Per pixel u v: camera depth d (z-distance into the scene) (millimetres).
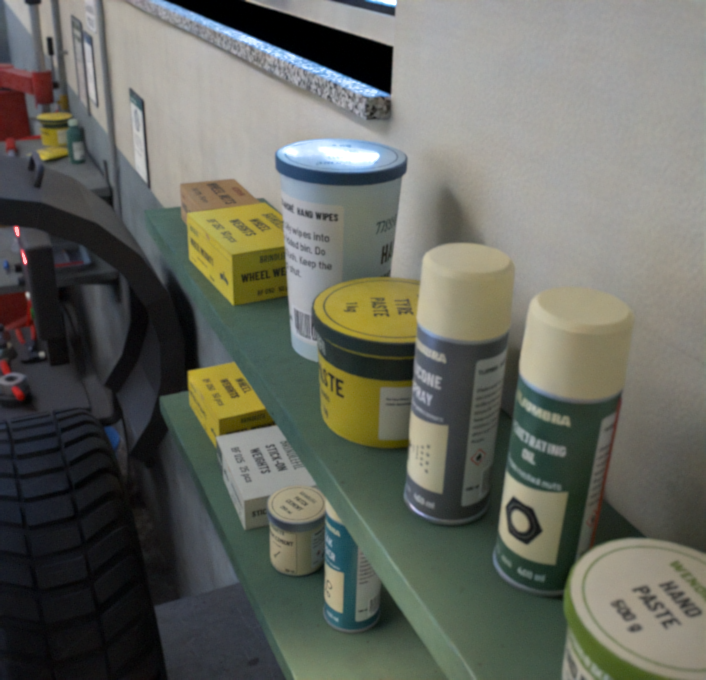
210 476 1192
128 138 2400
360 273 790
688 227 552
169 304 1898
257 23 1449
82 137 3001
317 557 1019
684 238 557
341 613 932
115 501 1056
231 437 1197
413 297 733
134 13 2056
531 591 559
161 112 1949
